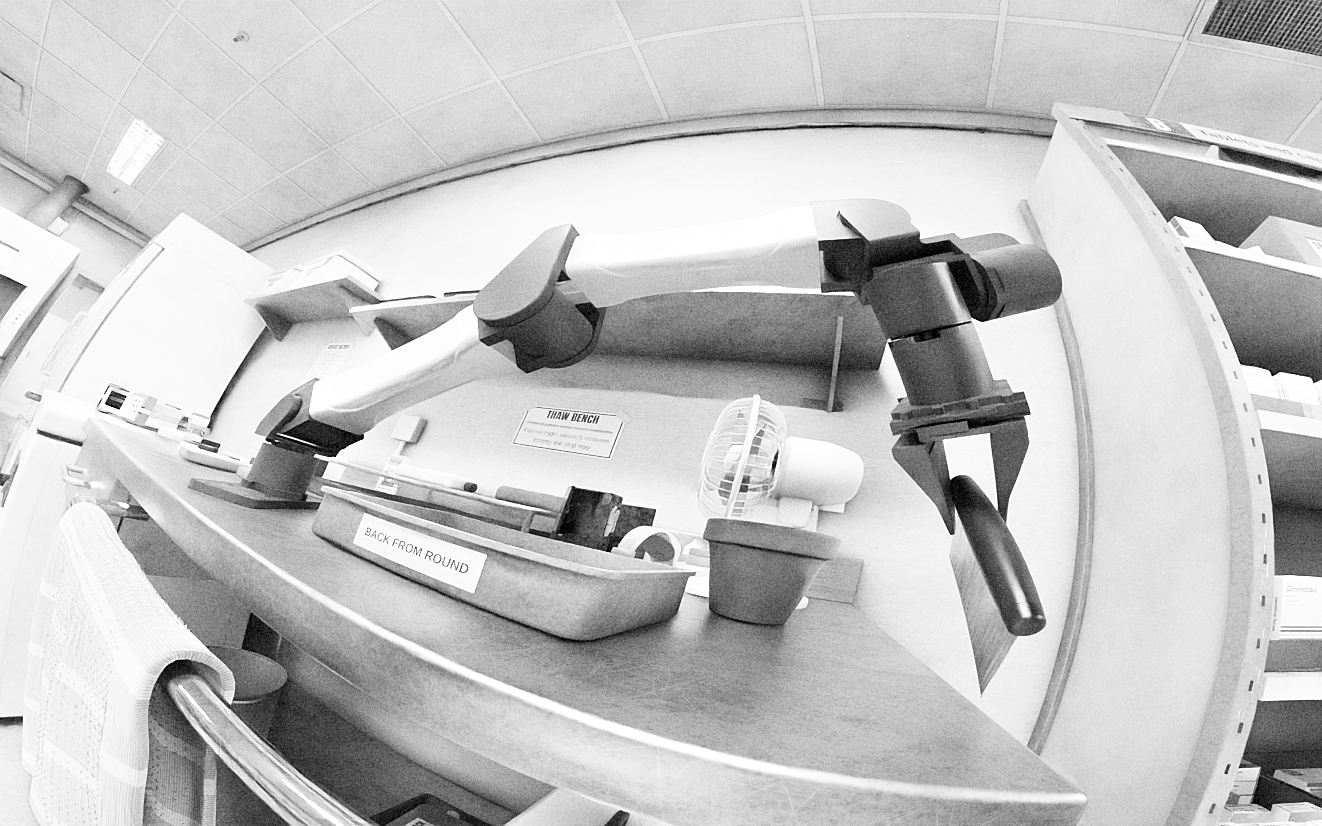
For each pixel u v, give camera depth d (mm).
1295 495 346
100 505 224
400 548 232
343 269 1287
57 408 469
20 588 373
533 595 193
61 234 1961
